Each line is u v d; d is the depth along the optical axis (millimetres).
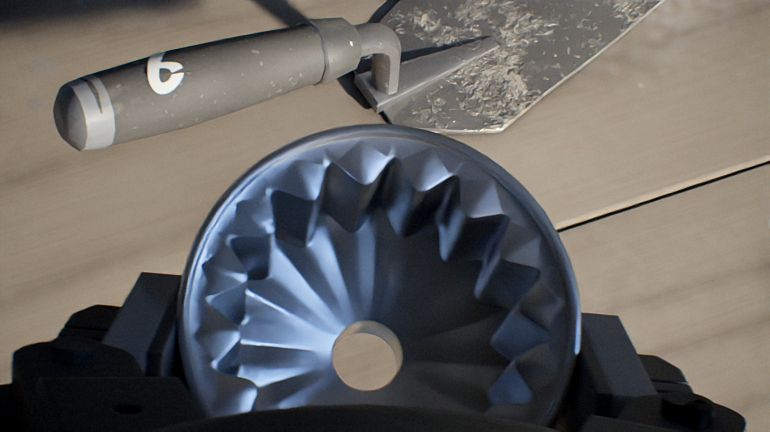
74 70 633
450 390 216
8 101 623
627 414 171
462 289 220
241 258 208
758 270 606
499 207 202
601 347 198
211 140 620
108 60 636
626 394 181
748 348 588
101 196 604
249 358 215
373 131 202
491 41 649
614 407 181
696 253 608
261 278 218
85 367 169
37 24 643
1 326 573
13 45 637
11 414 169
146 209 602
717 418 172
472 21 655
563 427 204
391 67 614
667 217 615
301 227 211
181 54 557
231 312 208
